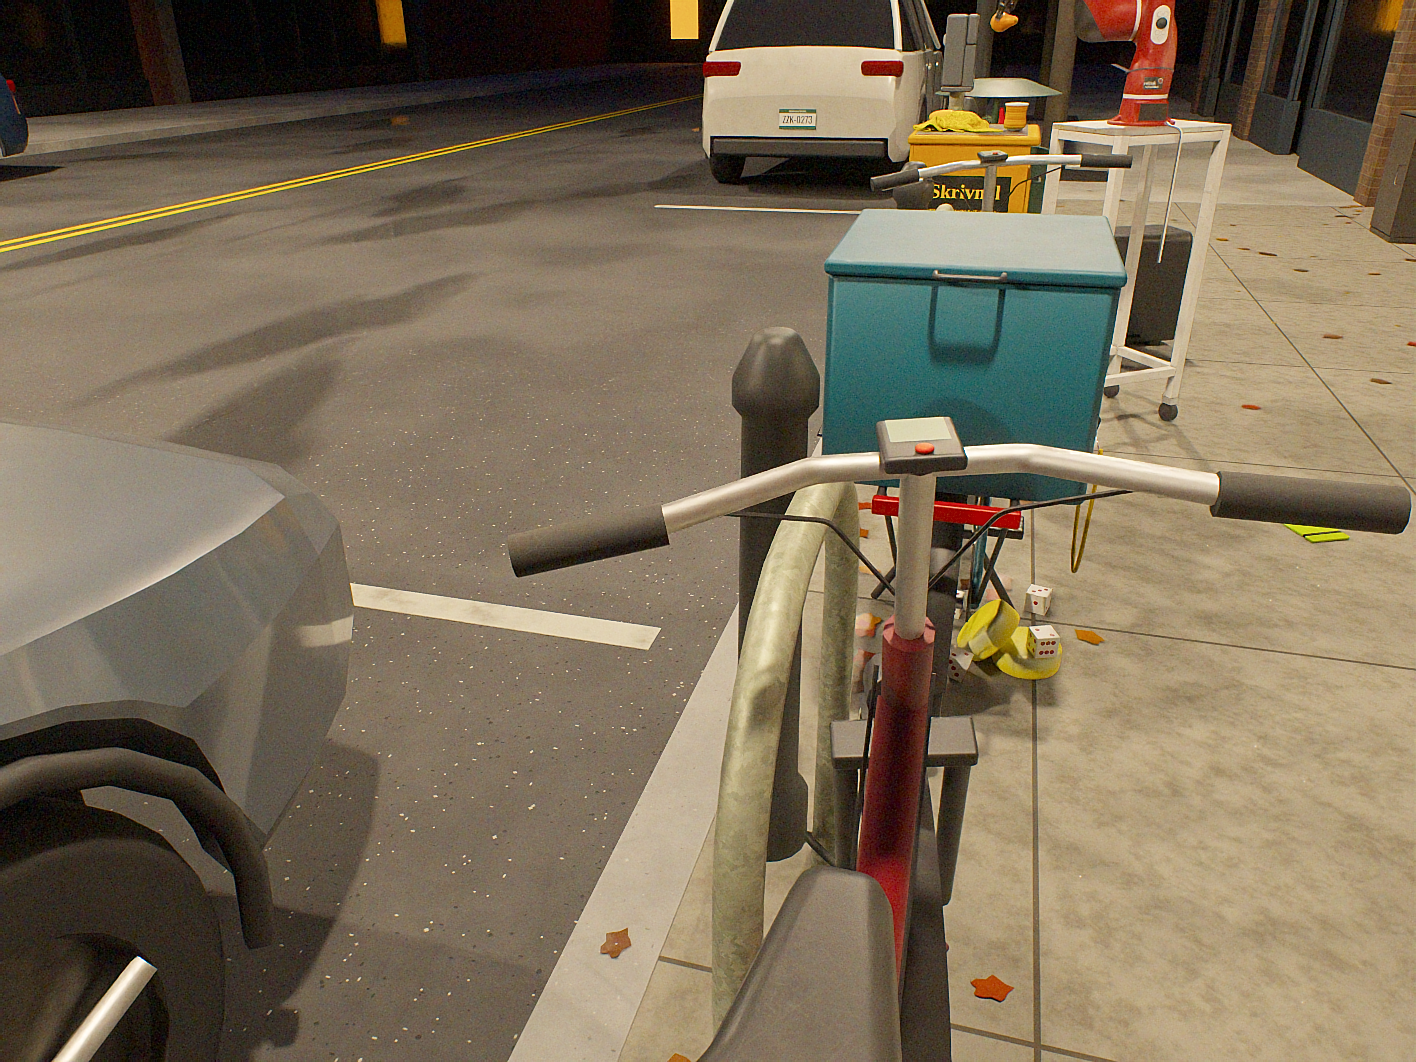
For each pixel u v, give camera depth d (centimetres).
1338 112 936.1
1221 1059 145.2
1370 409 386.5
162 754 119.7
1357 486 67.7
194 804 120.4
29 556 112.9
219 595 127.9
